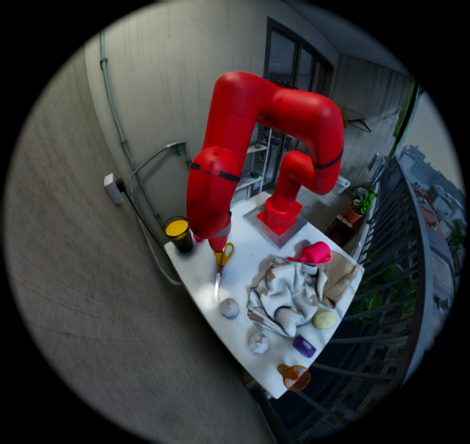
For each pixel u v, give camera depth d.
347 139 1.781
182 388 0.126
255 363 0.258
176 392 0.108
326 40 0.694
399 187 0.650
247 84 0.138
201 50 0.496
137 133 0.656
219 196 0.201
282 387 0.210
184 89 0.643
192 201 0.213
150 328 0.194
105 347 0.078
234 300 0.345
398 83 0.570
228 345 0.289
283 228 0.516
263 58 0.714
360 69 0.892
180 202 1.221
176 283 0.506
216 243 0.338
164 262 0.852
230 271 0.428
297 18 0.417
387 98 0.873
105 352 0.073
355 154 1.799
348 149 1.857
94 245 0.170
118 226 0.335
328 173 0.229
